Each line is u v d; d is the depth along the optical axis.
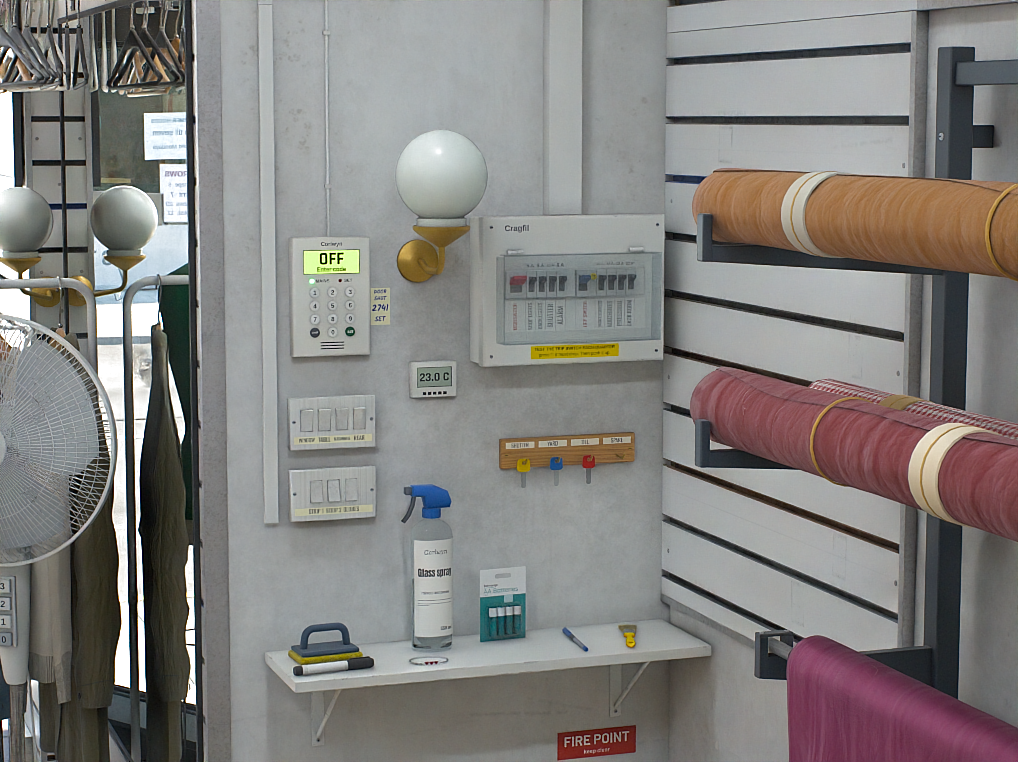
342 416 3.596
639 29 3.726
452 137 3.451
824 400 2.495
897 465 2.287
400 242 3.625
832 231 2.407
